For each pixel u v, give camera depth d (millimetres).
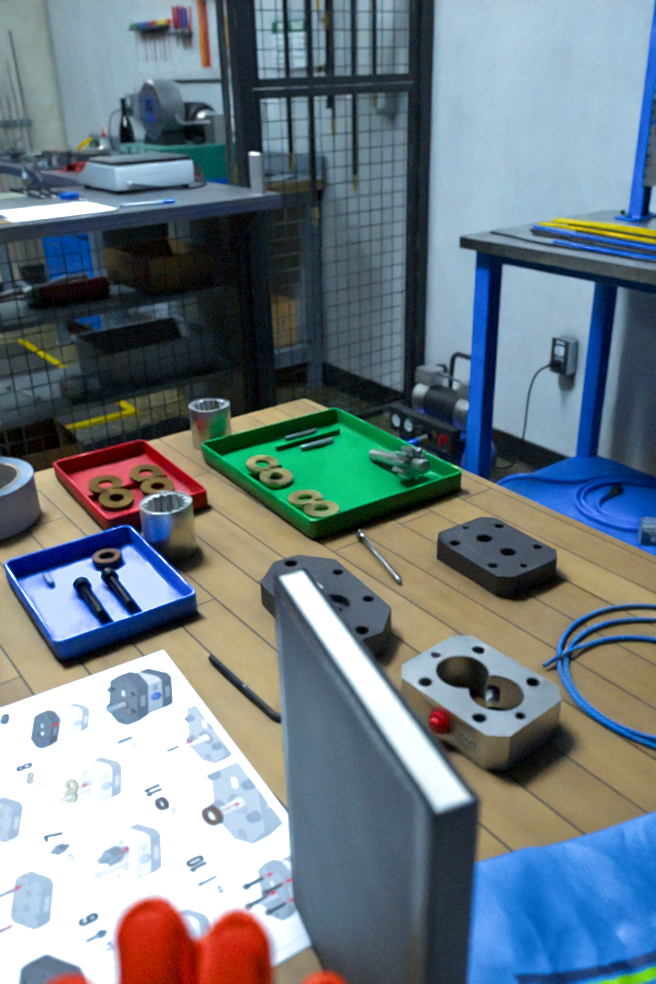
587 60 2450
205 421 1005
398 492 860
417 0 2802
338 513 824
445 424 2749
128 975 206
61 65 5302
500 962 403
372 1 2795
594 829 505
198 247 2846
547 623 691
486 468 2398
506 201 2828
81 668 655
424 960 282
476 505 878
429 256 3190
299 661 355
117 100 4837
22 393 2736
